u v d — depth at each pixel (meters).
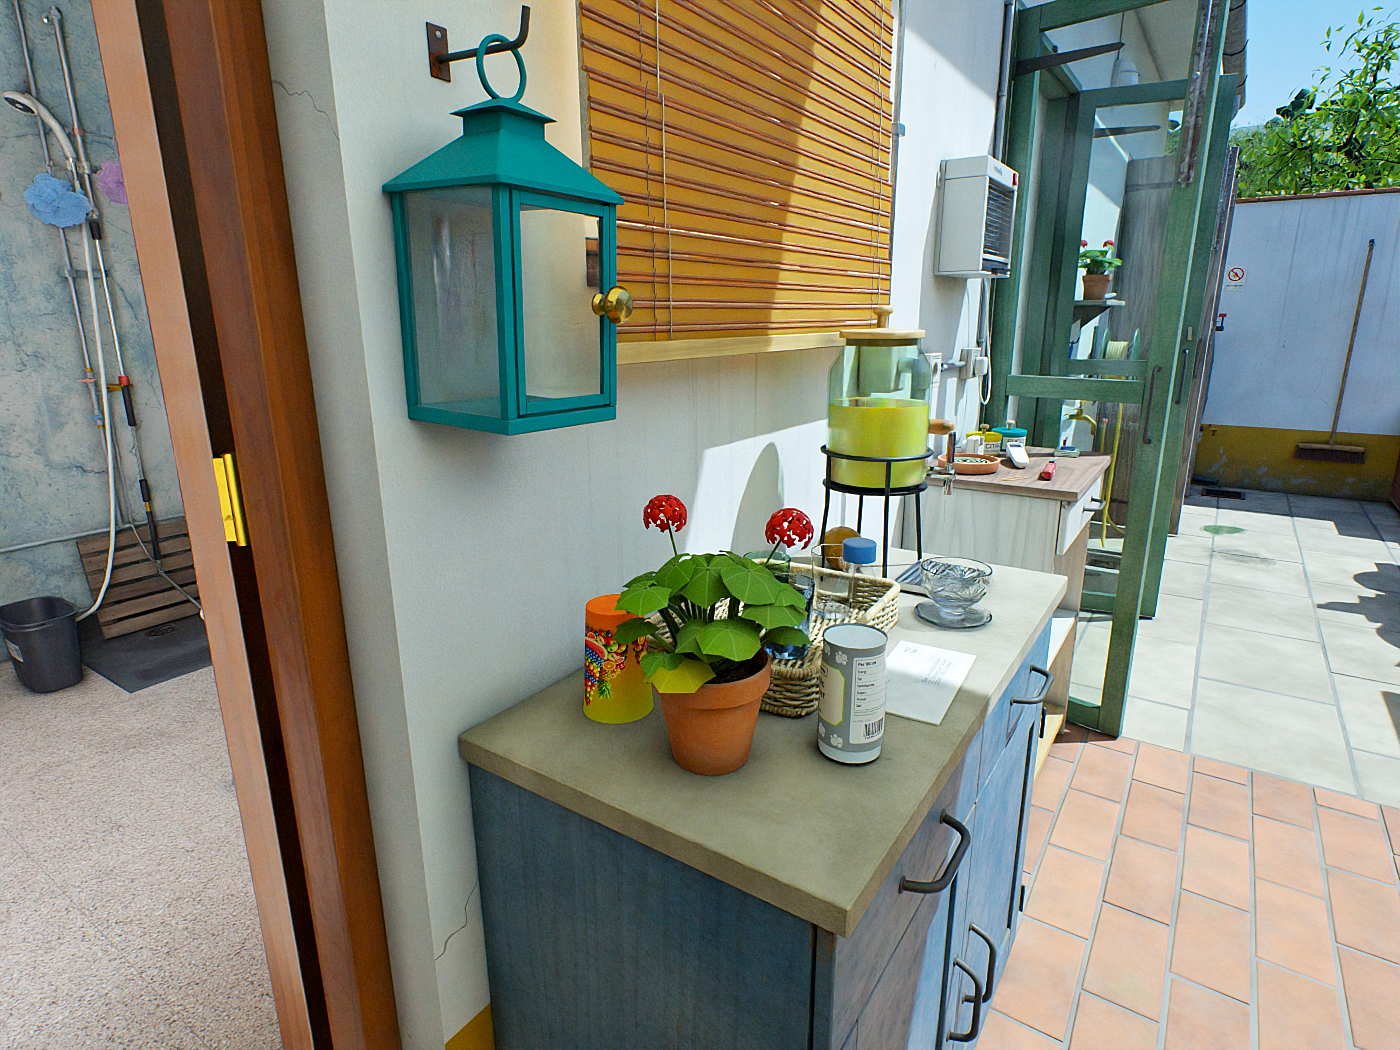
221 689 0.867
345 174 0.647
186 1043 1.388
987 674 0.960
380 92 0.662
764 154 1.067
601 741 0.814
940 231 1.855
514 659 0.888
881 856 0.640
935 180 1.810
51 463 2.978
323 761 0.804
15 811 2.046
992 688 0.925
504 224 0.610
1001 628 1.100
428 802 0.812
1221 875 1.787
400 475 0.730
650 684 0.876
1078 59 2.080
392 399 0.712
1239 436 5.652
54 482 2.994
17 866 1.840
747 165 1.038
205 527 0.821
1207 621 3.260
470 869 0.876
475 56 0.677
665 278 0.997
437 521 0.772
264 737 0.894
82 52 2.885
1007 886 1.377
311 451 0.747
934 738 0.816
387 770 0.819
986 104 2.050
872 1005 0.728
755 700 0.739
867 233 1.390
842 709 0.750
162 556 3.341
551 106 0.820
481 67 0.645
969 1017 1.233
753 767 0.766
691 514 1.150
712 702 0.709
